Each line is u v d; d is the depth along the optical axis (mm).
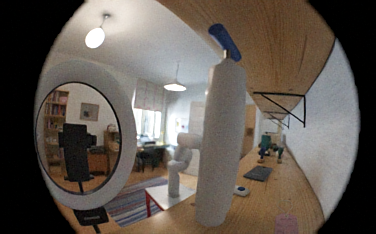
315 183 216
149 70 3185
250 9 133
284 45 198
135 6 956
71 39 1088
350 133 89
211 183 152
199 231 139
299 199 190
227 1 128
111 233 91
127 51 2095
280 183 300
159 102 4338
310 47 160
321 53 155
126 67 2918
